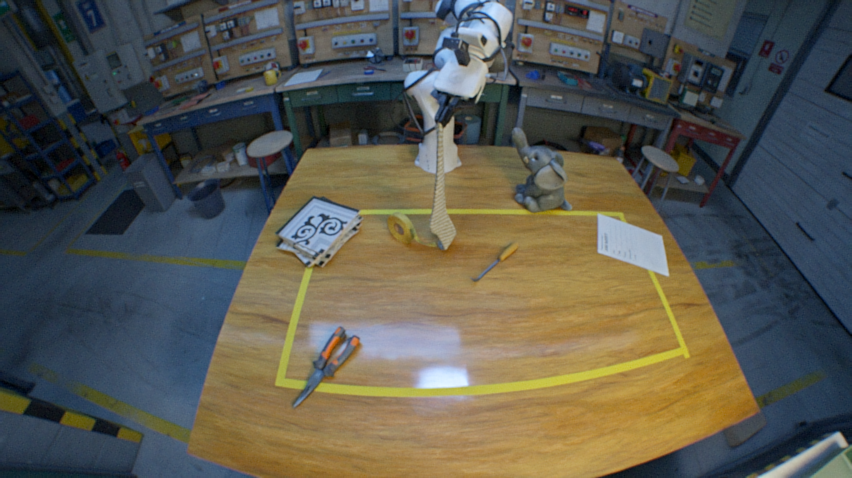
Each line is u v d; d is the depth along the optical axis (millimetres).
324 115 2430
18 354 948
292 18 1768
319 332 704
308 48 1703
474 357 672
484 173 1191
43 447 439
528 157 939
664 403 540
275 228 958
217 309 1490
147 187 1892
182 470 822
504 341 701
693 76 1669
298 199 1067
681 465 872
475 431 547
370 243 919
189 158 2444
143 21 1469
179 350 1262
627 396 571
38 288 1355
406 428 551
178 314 1425
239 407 537
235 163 2242
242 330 684
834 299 1292
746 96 2184
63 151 2203
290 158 1864
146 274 1612
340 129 2169
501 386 620
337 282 814
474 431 547
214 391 552
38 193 2002
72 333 1159
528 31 1692
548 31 1675
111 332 1237
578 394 592
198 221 2032
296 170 1207
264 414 537
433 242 926
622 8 1495
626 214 1047
